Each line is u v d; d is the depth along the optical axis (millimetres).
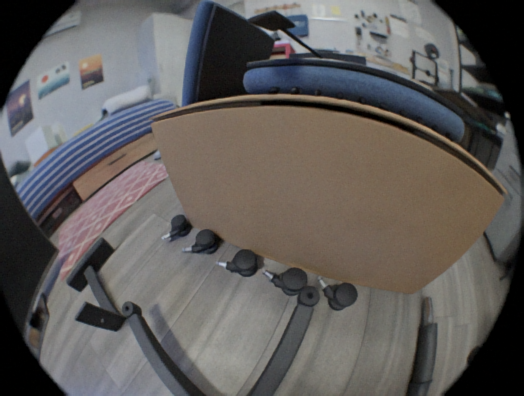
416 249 143
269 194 223
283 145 166
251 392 101
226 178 243
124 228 453
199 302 273
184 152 250
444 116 84
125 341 164
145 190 641
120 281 288
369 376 95
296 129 147
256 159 195
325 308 243
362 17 491
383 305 209
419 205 114
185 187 322
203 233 362
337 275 274
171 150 264
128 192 650
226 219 323
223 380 142
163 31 888
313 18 794
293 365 162
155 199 581
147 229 447
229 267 308
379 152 116
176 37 1106
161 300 268
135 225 464
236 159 209
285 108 137
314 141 146
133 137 903
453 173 66
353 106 104
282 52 924
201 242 341
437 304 132
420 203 112
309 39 1049
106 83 938
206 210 340
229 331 225
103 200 626
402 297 202
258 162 196
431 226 113
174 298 276
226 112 168
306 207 206
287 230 255
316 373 139
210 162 236
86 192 643
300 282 253
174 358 166
